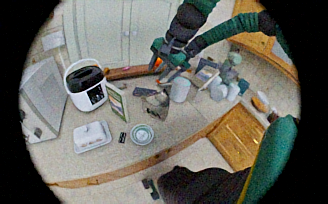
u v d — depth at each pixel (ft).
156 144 1.189
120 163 0.927
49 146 0.736
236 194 0.380
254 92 3.189
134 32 1.658
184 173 1.653
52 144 0.780
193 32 0.609
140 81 2.243
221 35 0.884
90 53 1.575
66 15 0.743
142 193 2.465
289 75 1.214
